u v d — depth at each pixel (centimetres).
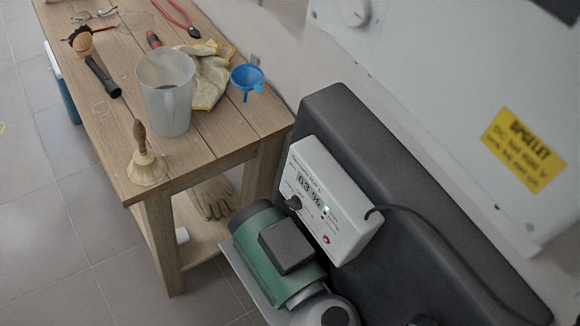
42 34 256.6
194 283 160.8
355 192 66.8
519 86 31.3
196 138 94.7
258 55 105.5
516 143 33.4
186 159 91.3
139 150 83.5
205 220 150.5
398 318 69.9
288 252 82.4
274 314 90.9
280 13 89.1
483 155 37.4
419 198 61.8
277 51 96.6
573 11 24.8
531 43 28.9
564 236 45.5
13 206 181.6
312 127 74.5
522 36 29.5
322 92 75.8
